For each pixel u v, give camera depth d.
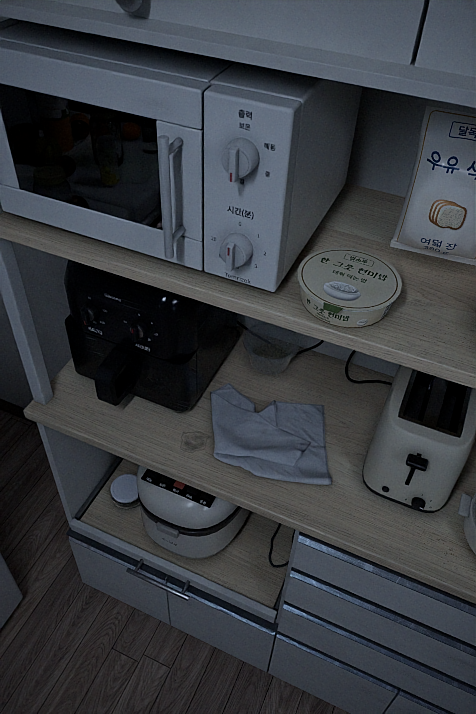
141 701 1.622
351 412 1.247
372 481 1.085
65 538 1.953
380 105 0.963
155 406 1.241
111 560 1.568
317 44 0.597
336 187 0.947
